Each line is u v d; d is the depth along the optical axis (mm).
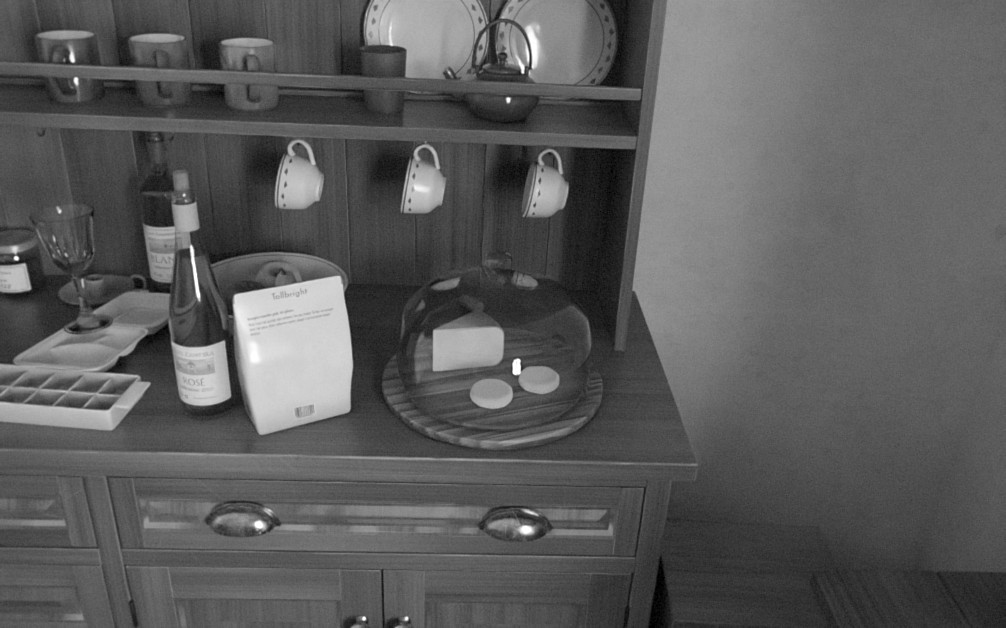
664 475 1165
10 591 1267
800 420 1792
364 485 1191
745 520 1908
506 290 1617
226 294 1342
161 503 1204
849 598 1088
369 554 1246
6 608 1279
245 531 1187
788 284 1650
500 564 1261
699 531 1460
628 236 1337
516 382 1278
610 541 1249
